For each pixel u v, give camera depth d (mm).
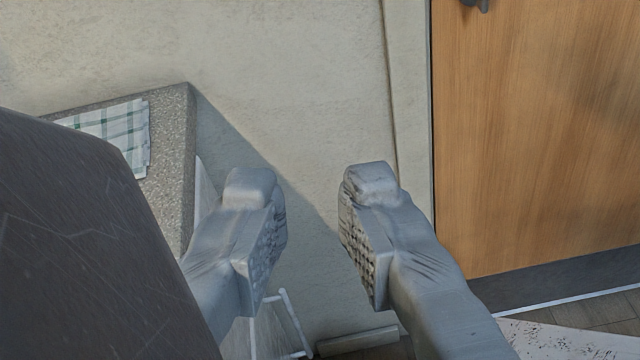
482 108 848
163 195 590
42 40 661
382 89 791
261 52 717
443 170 942
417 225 154
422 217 158
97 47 678
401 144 860
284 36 704
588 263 1248
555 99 856
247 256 144
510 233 1115
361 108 812
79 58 686
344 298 1211
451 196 999
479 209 1040
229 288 142
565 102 864
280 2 668
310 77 757
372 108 815
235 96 763
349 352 1383
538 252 1185
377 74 770
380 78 776
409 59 741
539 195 1034
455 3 705
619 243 1205
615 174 1019
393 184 162
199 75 729
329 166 894
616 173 1018
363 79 773
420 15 694
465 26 733
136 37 676
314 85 768
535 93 840
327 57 737
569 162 975
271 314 976
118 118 680
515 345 449
